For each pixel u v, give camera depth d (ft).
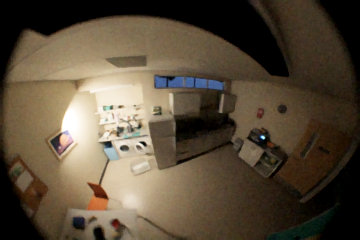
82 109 4.347
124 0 0.353
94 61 2.072
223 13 0.622
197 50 2.472
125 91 7.377
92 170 4.224
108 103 7.030
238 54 2.200
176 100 6.313
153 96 6.519
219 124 9.567
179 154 7.574
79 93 3.947
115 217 1.837
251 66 3.040
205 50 2.408
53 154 1.510
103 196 2.949
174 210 3.907
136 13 0.618
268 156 5.545
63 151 2.175
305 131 2.616
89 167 4.015
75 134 3.417
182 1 0.509
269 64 1.787
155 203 4.255
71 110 3.209
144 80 5.764
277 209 2.265
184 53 2.810
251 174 5.850
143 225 2.763
